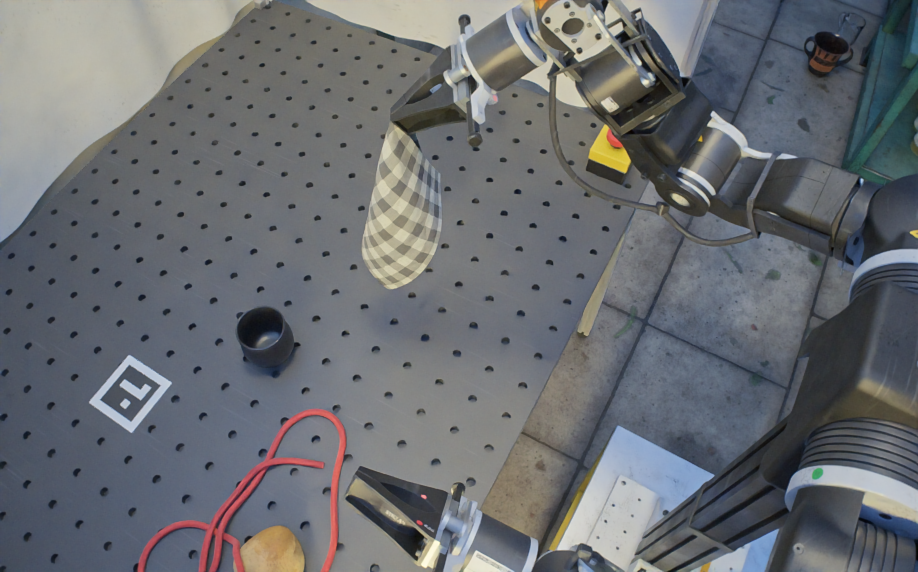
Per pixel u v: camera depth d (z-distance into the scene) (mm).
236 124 1216
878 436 404
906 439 398
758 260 1917
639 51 563
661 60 556
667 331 1802
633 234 1965
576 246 1071
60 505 865
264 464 878
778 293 1860
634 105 620
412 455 901
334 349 982
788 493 439
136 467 892
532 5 591
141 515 859
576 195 1124
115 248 1085
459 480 883
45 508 862
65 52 1055
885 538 381
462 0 1182
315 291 1032
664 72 576
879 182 1910
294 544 803
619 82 581
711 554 817
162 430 920
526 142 1185
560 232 1085
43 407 936
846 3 2555
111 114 1194
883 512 393
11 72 988
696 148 644
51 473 887
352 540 844
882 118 1702
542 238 1079
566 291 1029
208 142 1195
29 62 1012
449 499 572
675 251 1934
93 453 902
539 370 963
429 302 1021
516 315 1008
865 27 2478
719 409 1686
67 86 1095
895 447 396
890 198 520
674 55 1048
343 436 906
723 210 642
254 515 860
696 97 605
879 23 2494
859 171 1920
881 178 1896
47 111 1084
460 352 982
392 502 521
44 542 839
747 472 646
